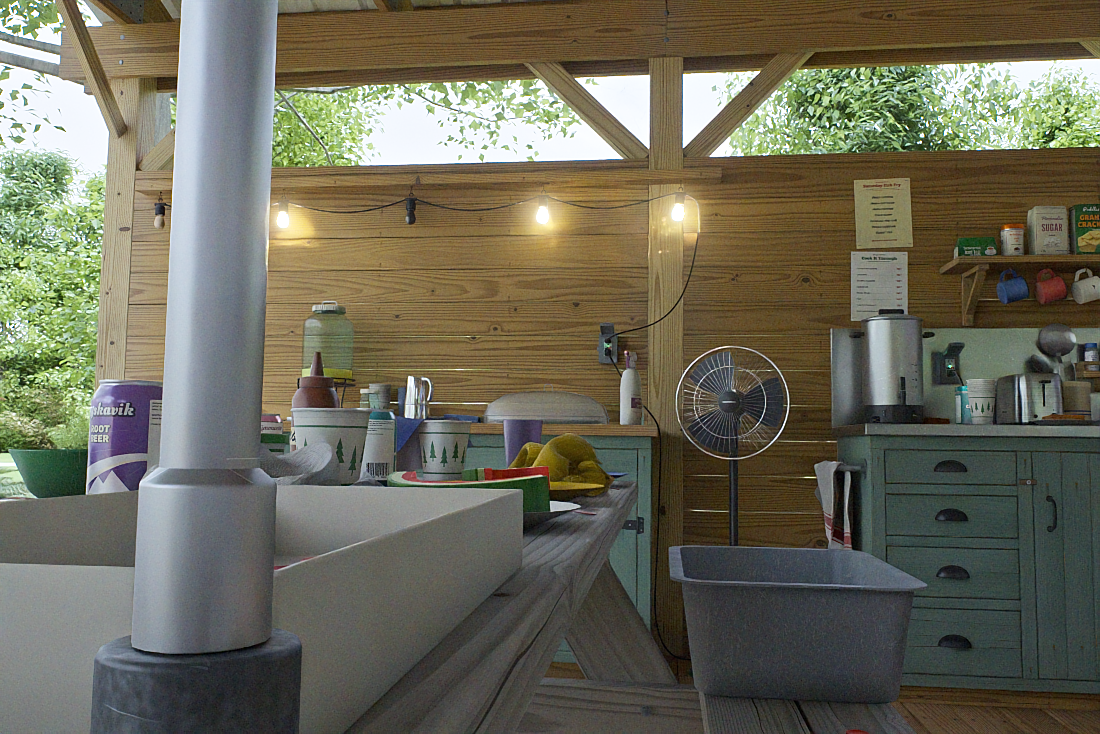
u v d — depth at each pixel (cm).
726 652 141.2
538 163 386.7
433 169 392.2
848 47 371.5
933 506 299.7
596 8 385.3
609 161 383.1
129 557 48.1
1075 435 293.3
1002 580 295.2
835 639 139.1
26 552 40.2
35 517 40.7
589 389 376.0
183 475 11.4
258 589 11.7
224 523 11.3
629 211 380.2
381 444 129.8
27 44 915.7
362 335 389.9
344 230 394.8
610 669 166.6
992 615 294.7
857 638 138.7
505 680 32.4
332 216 396.0
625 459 324.9
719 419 335.3
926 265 363.7
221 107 11.9
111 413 74.6
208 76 11.9
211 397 11.6
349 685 23.4
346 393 388.6
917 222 365.6
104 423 74.6
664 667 165.5
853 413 360.5
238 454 11.7
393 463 131.4
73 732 19.0
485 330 383.5
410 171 393.4
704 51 378.1
